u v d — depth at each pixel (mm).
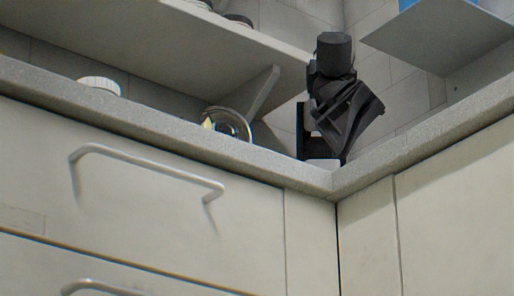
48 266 1112
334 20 2552
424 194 1324
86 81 1305
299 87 2159
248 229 1320
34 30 1935
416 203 1330
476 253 1236
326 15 2540
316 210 1410
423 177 1335
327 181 1415
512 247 1201
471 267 1235
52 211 1142
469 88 2199
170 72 2082
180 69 2076
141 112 1253
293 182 1381
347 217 1412
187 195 1277
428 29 2108
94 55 2016
